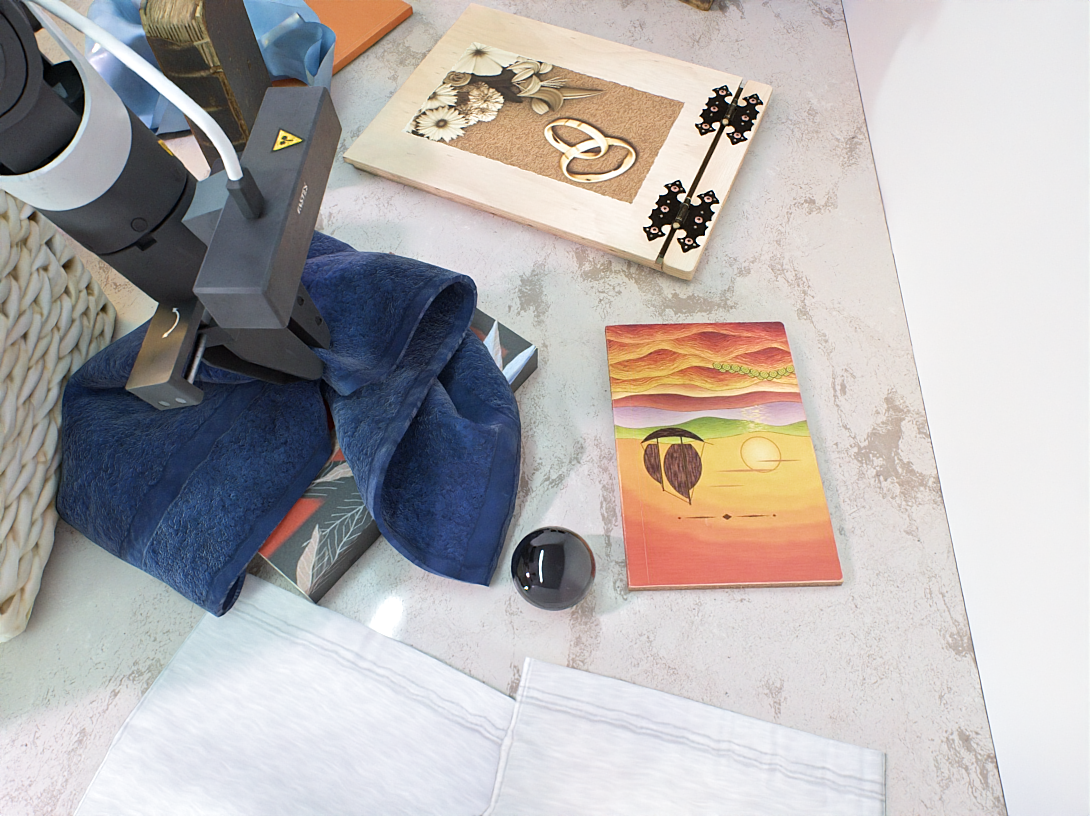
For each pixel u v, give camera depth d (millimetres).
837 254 573
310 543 423
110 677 411
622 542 454
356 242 575
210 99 498
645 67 659
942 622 431
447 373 472
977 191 458
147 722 395
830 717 404
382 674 409
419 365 452
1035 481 380
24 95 257
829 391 510
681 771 386
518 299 548
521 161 596
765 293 553
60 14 256
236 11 525
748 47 704
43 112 265
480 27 687
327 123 340
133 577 440
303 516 431
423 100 634
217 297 284
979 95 465
